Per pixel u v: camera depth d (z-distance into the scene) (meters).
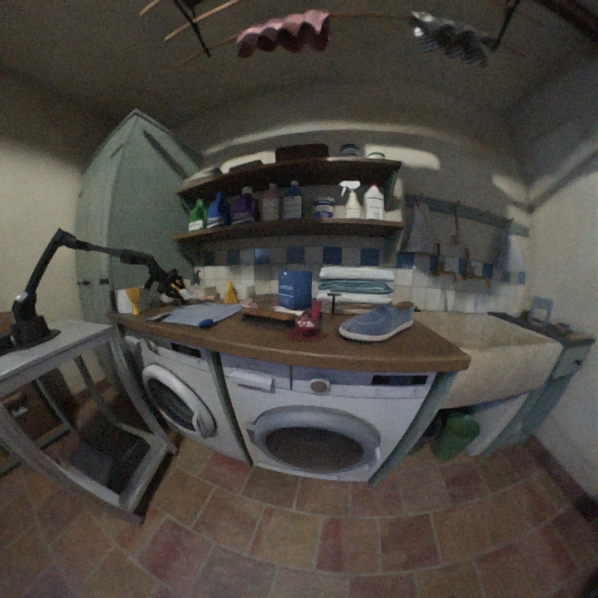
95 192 0.408
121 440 0.367
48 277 0.410
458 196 0.622
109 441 0.328
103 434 0.342
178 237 0.756
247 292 0.786
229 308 0.624
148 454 0.415
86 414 0.498
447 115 0.447
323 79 0.517
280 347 0.319
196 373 0.473
